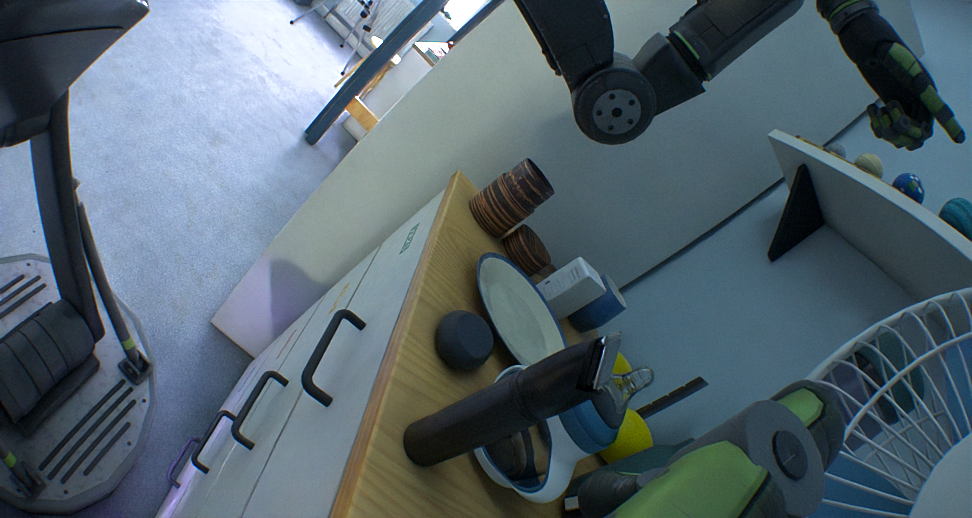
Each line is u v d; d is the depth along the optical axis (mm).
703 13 318
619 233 769
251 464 364
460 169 735
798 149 491
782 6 266
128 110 1131
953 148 343
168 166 1188
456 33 3379
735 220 725
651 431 553
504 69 635
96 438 463
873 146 518
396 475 218
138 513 576
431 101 675
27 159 713
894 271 359
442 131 701
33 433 365
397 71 2251
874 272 407
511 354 431
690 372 577
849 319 406
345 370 365
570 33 343
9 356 335
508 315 472
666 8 549
